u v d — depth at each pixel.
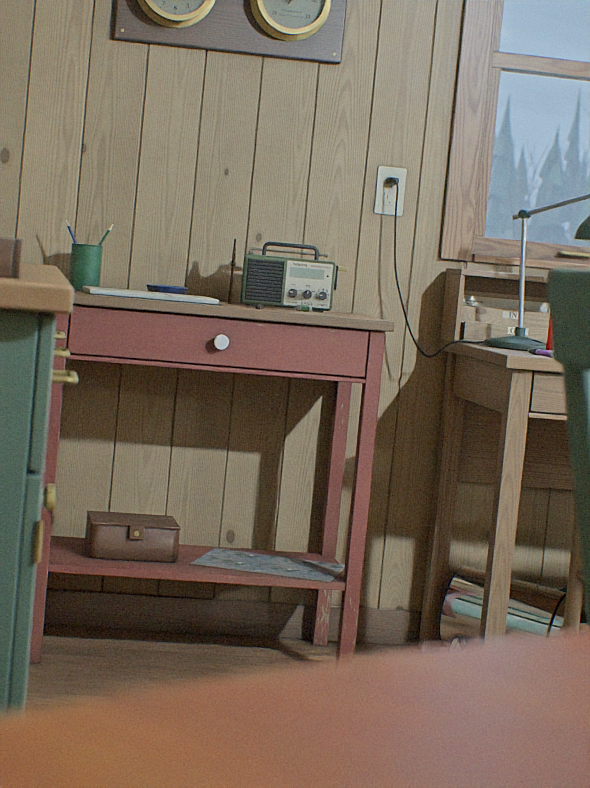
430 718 0.552
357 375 3.675
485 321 4.006
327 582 3.710
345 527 4.104
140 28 3.903
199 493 4.042
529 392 3.518
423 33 4.024
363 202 4.039
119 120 3.935
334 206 4.029
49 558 3.674
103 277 3.962
